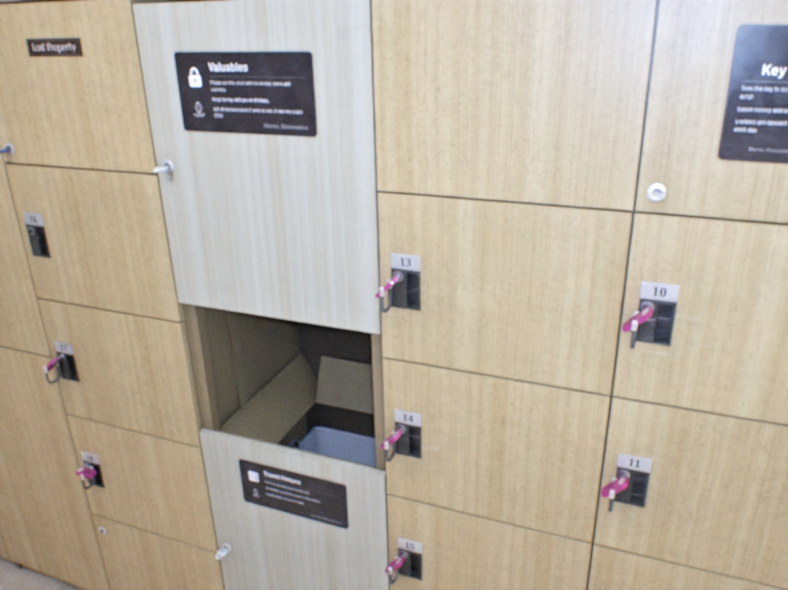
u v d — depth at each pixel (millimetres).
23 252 1649
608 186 1078
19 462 2002
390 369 1369
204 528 1788
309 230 1317
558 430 1278
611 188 1077
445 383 1333
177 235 1446
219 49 1243
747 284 1054
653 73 993
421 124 1154
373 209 1249
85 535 2015
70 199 1524
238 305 1455
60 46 1372
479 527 1437
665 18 961
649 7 963
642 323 1138
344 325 1371
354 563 1623
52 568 2162
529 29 1034
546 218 1135
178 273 1485
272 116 1251
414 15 1090
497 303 1227
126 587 2039
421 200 1207
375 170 1222
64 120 1444
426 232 1226
